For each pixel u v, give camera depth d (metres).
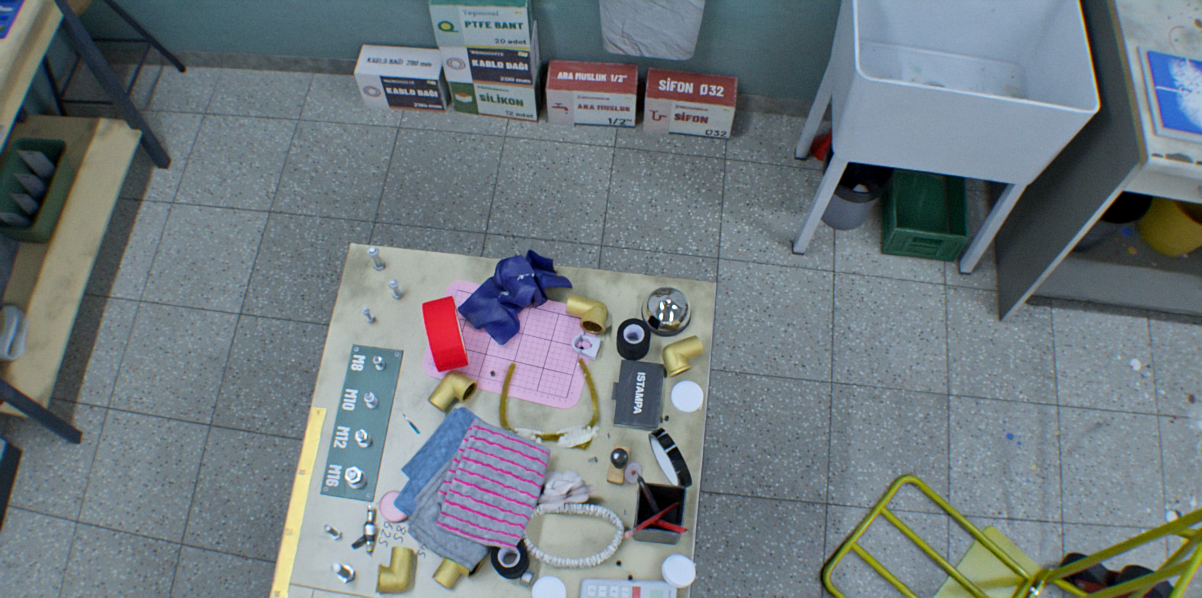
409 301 1.633
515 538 1.404
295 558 1.450
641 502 1.484
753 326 2.608
